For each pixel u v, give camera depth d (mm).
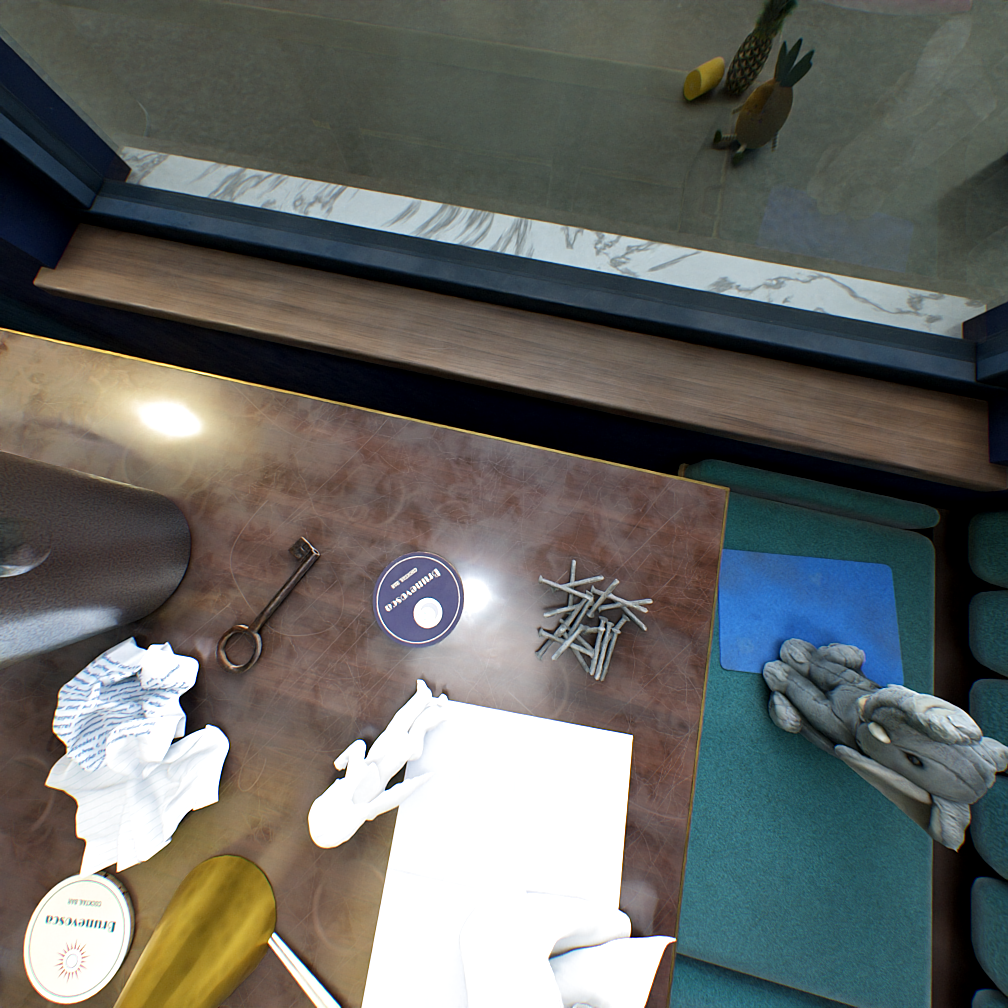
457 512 353
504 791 307
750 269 409
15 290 681
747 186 327
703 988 505
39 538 197
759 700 567
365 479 361
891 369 472
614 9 241
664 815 302
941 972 519
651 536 345
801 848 529
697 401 493
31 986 288
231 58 322
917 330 438
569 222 404
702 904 519
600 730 314
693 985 506
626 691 320
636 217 380
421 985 283
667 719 315
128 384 386
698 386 497
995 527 553
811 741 517
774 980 505
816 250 370
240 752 317
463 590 336
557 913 272
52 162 491
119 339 837
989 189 288
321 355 643
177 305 537
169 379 387
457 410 769
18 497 220
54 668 333
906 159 282
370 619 336
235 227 529
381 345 518
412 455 365
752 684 572
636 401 494
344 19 278
